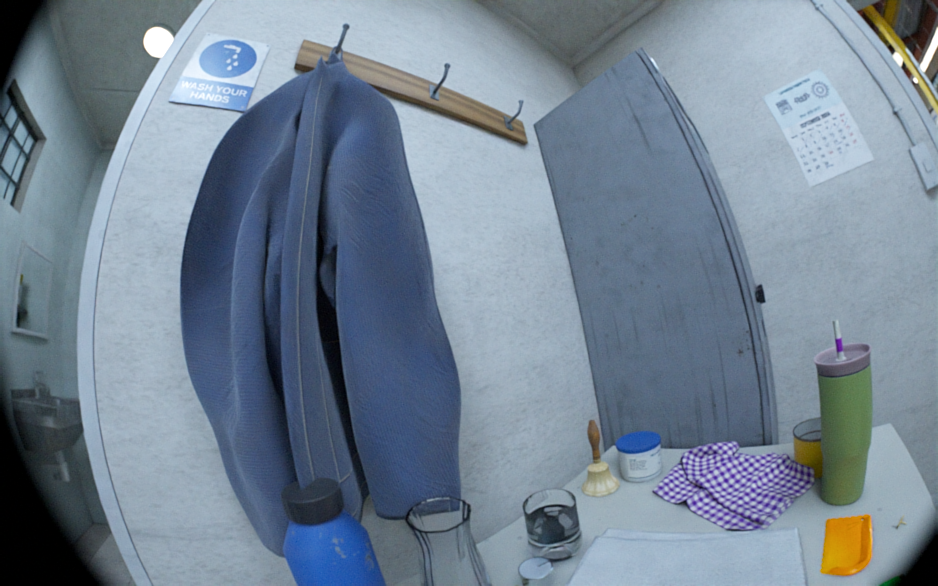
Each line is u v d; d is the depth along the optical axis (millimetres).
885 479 124
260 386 226
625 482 483
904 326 419
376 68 587
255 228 278
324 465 226
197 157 317
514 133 863
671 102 631
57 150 469
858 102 538
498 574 288
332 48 519
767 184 861
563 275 826
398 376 335
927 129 314
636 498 416
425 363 353
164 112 279
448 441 313
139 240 236
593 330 781
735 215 961
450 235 610
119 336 188
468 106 760
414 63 704
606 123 777
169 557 110
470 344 557
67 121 497
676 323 611
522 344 644
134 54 642
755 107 873
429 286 367
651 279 668
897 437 164
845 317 611
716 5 923
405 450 305
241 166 321
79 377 125
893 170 464
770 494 259
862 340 547
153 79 262
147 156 256
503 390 570
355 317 324
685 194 611
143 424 176
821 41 600
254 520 191
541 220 839
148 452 166
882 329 490
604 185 780
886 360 457
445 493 297
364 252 373
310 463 207
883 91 438
